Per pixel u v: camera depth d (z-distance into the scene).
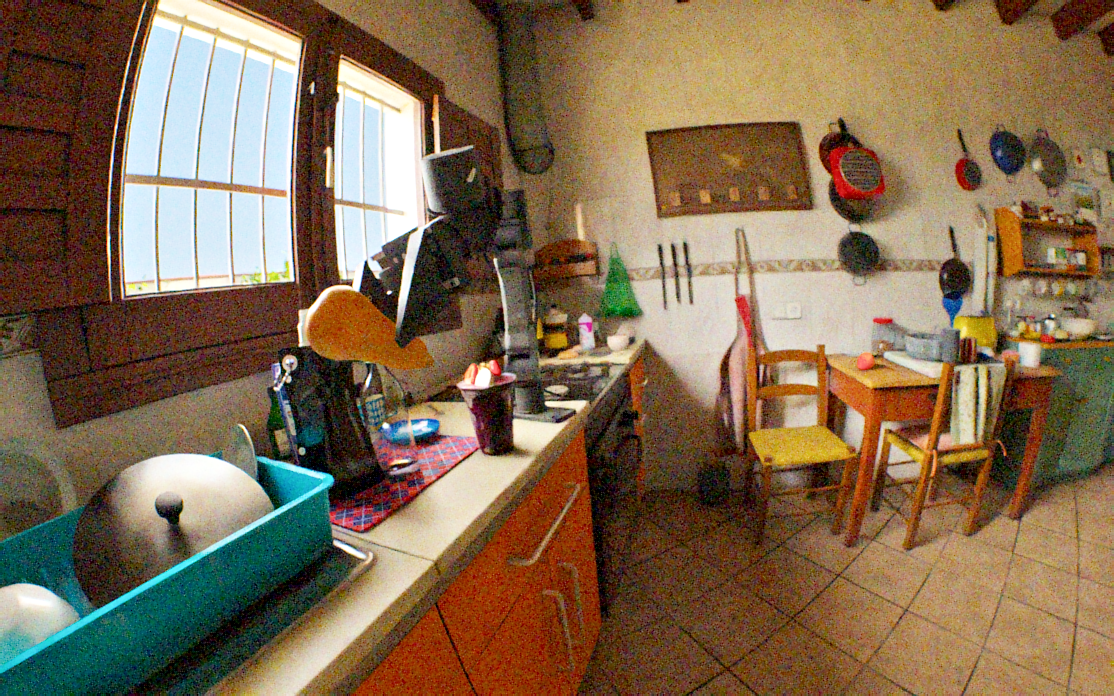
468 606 0.408
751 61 1.468
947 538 1.066
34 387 0.218
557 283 2.094
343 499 0.460
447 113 1.211
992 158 1.074
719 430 1.965
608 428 1.112
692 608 1.195
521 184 2.033
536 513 0.624
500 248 0.706
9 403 0.177
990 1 0.710
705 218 1.774
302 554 0.299
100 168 0.259
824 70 1.342
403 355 0.298
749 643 0.966
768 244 1.698
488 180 0.411
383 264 0.366
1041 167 0.903
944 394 0.964
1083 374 0.815
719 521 1.733
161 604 0.149
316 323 0.269
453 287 0.350
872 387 1.122
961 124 1.106
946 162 1.214
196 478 0.289
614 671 0.966
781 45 1.381
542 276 2.024
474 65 1.495
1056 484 0.961
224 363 0.569
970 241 1.262
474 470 0.555
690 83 1.612
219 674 0.151
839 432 1.751
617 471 1.164
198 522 0.249
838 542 1.331
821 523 1.502
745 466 1.965
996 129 1.008
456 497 0.471
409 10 0.995
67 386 0.266
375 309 0.303
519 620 0.530
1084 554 0.537
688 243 1.831
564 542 0.747
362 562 0.322
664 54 1.606
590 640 0.910
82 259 0.262
